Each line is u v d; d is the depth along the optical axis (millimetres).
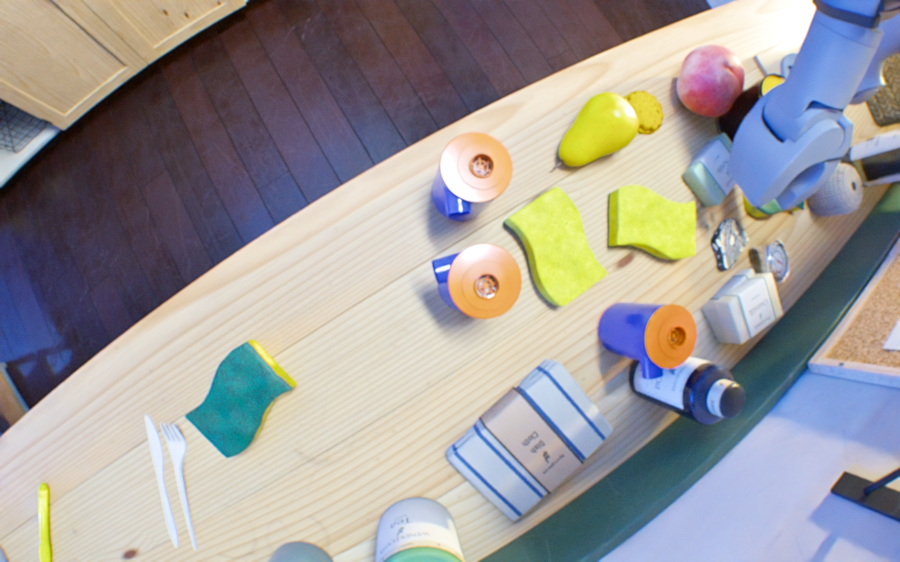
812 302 459
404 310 413
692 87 421
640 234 425
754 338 479
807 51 262
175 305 377
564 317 438
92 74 964
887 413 256
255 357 365
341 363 402
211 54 1235
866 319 360
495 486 389
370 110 1320
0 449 327
